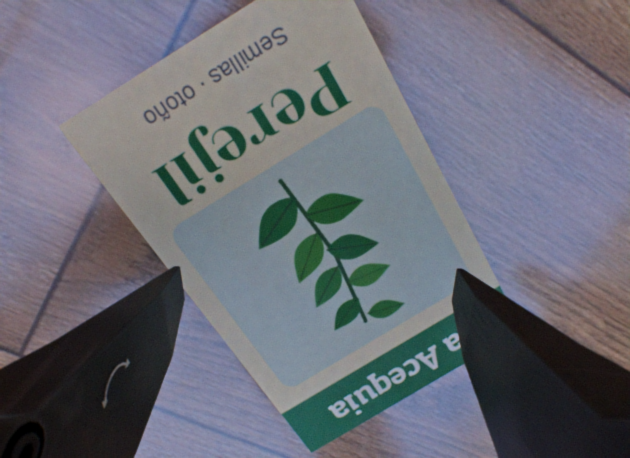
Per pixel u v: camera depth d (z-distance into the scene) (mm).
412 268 152
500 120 145
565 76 143
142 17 125
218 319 148
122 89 126
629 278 166
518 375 93
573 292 165
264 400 162
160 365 112
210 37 125
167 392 157
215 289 146
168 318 115
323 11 127
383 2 131
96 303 146
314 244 145
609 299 168
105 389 90
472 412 175
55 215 137
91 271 143
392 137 139
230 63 128
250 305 148
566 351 88
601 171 154
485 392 107
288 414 161
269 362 155
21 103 127
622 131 151
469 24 136
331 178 140
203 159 134
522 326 96
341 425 165
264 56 128
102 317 98
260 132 134
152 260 144
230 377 158
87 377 84
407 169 142
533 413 89
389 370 161
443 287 155
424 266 152
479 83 141
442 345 161
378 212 145
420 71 138
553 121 147
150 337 106
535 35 139
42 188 134
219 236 141
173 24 126
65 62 126
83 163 134
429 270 153
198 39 125
